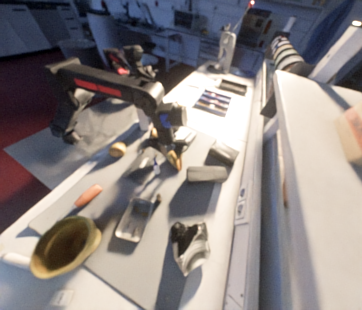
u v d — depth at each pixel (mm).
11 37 2513
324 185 130
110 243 330
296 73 399
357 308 76
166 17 2999
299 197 121
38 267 232
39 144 564
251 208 346
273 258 292
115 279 291
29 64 2627
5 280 272
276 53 754
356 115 182
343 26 2093
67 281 282
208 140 620
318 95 290
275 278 267
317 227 103
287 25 1023
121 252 322
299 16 2204
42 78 2354
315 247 93
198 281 307
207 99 873
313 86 326
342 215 112
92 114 731
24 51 2725
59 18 3008
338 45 311
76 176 431
